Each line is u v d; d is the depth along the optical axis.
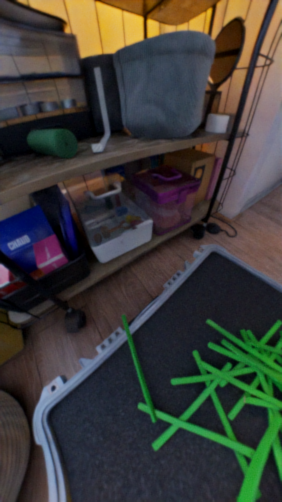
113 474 0.137
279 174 0.878
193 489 0.128
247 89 0.263
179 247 0.597
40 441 0.151
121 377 0.213
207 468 0.136
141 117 0.263
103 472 0.138
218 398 0.185
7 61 0.338
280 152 0.649
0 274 0.260
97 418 0.175
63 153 0.213
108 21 0.393
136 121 0.273
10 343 0.327
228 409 0.174
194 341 0.244
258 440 0.148
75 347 0.367
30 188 0.174
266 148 0.463
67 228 0.286
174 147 0.272
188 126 0.273
